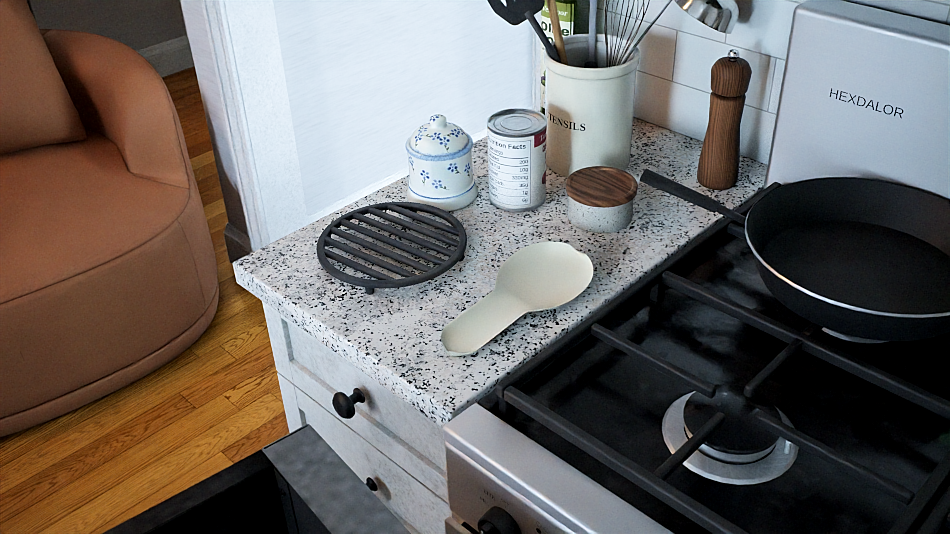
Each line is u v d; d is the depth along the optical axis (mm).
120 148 2447
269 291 1054
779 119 1125
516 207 1165
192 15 2259
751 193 1190
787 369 927
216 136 2458
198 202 2384
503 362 931
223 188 2571
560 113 1190
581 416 882
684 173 1238
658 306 1020
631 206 1125
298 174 2485
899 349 947
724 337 972
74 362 2129
